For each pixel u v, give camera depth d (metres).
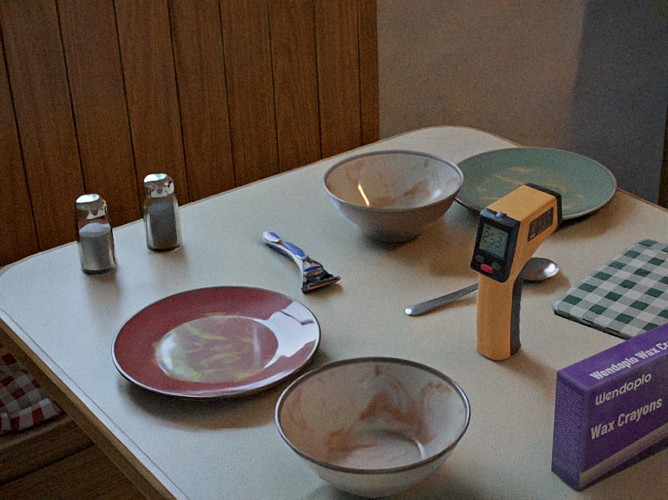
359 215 1.316
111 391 1.131
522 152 1.516
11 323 1.243
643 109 2.786
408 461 1.005
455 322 1.212
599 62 2.636
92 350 1.192
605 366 0.960
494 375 1.130
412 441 1.028
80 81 1.912
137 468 1.039
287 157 2.211
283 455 1.039
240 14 2.037
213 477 1.017
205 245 1.372
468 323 1.209
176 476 1.020
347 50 2.198
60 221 1.987
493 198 1.428
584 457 0.965
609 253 1.321
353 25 2.184
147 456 1.045
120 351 1.156
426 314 1.227
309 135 2.222
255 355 1.158
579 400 0.945
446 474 1.009
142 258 1.351
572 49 2.570
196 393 1.093
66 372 1.161
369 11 2.193
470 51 2.401
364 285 1.281
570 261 1.309
